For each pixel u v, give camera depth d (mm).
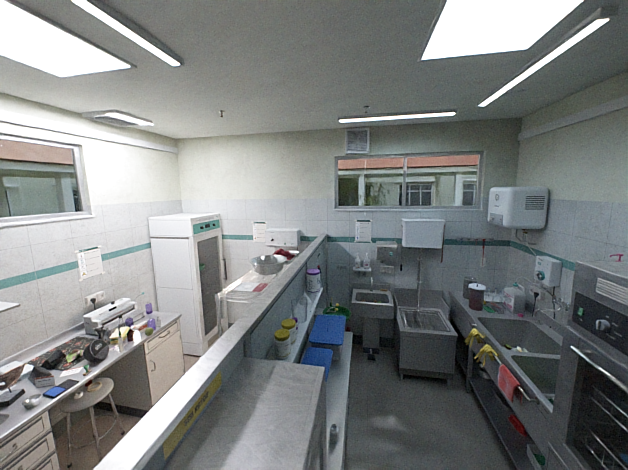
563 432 1233
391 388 2666
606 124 1745
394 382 2749
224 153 3410
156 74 1583
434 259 3082
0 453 1326
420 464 1921
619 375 967
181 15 1055
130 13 1035
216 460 641
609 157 1722
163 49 1269
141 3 981
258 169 3350
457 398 2522
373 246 3203
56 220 2138
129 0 964
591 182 1860
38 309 2029
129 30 1087
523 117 2673
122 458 540
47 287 2088
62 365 1862
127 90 1822
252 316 1150
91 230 2429
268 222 3431
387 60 1459
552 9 1030
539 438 1490
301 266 1940
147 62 1433
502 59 1461
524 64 1523
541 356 1856
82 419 2341
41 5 976
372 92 1945
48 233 2092
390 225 3125
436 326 2958
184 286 3079
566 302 2080
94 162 2450
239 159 3381
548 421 1419
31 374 1717
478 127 2788
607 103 1698
